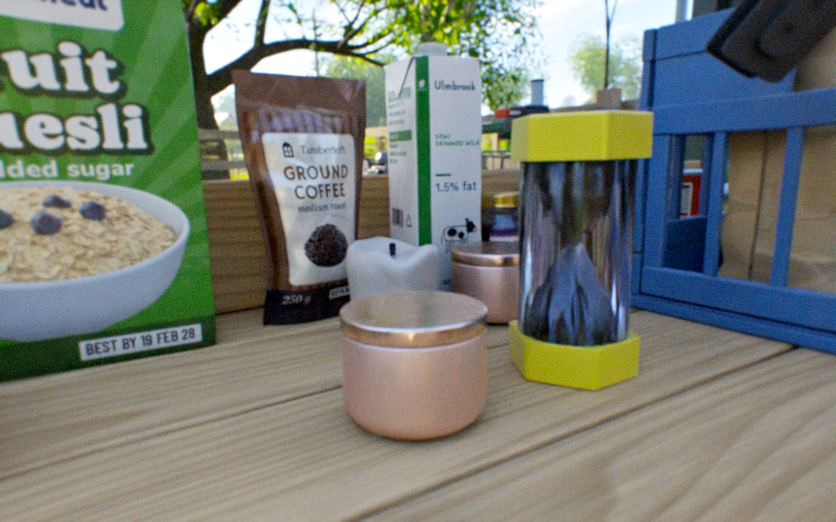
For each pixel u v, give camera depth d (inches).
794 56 10.82
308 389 13.50
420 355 10.26
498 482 9.54
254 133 17.44
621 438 10.92
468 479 9.64
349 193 19.33
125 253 15.22
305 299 18.52
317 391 13.53
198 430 11.62
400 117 20.01
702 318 17.80
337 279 18.91
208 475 9.97
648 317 18.73
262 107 17.60
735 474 9.71
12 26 13.50
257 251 20.37
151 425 11.90
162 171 15.35
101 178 14.69
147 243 15.44
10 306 14.24
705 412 11.95
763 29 10.65
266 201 17.84
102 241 14.92
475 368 10.91
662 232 18.64
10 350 14.41
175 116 15.29
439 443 10.84
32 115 13.84
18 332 14.41
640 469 9.86
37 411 12.78
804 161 16.22
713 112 16.75
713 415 11.81
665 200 18.45
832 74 15.60
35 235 14.22
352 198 19.49
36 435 11.68
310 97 18.46
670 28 17.50
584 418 11.76
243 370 14.81
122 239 15.13
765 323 16.37
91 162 14.53
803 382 13.44
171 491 9.53
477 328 10.81
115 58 14.44
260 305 20.75
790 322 15.82
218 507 9.06
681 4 90.98
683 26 17.17
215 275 19.71
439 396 10.49
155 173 15.27
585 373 13.01
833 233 16.42
